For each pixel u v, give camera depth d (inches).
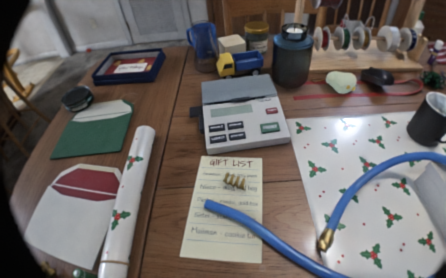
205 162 17.01
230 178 15.96
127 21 91.19
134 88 24.35
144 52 28.18
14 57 71.10
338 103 21.35
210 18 92.92
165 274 11.71
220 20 94.33
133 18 90.51
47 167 17.05
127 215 12.80
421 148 17.08
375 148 17.36
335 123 19.47
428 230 12.45
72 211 14.14
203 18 93.19
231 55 24.26
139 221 13.92
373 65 25.16
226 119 18.10
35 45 92.99
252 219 13.30
